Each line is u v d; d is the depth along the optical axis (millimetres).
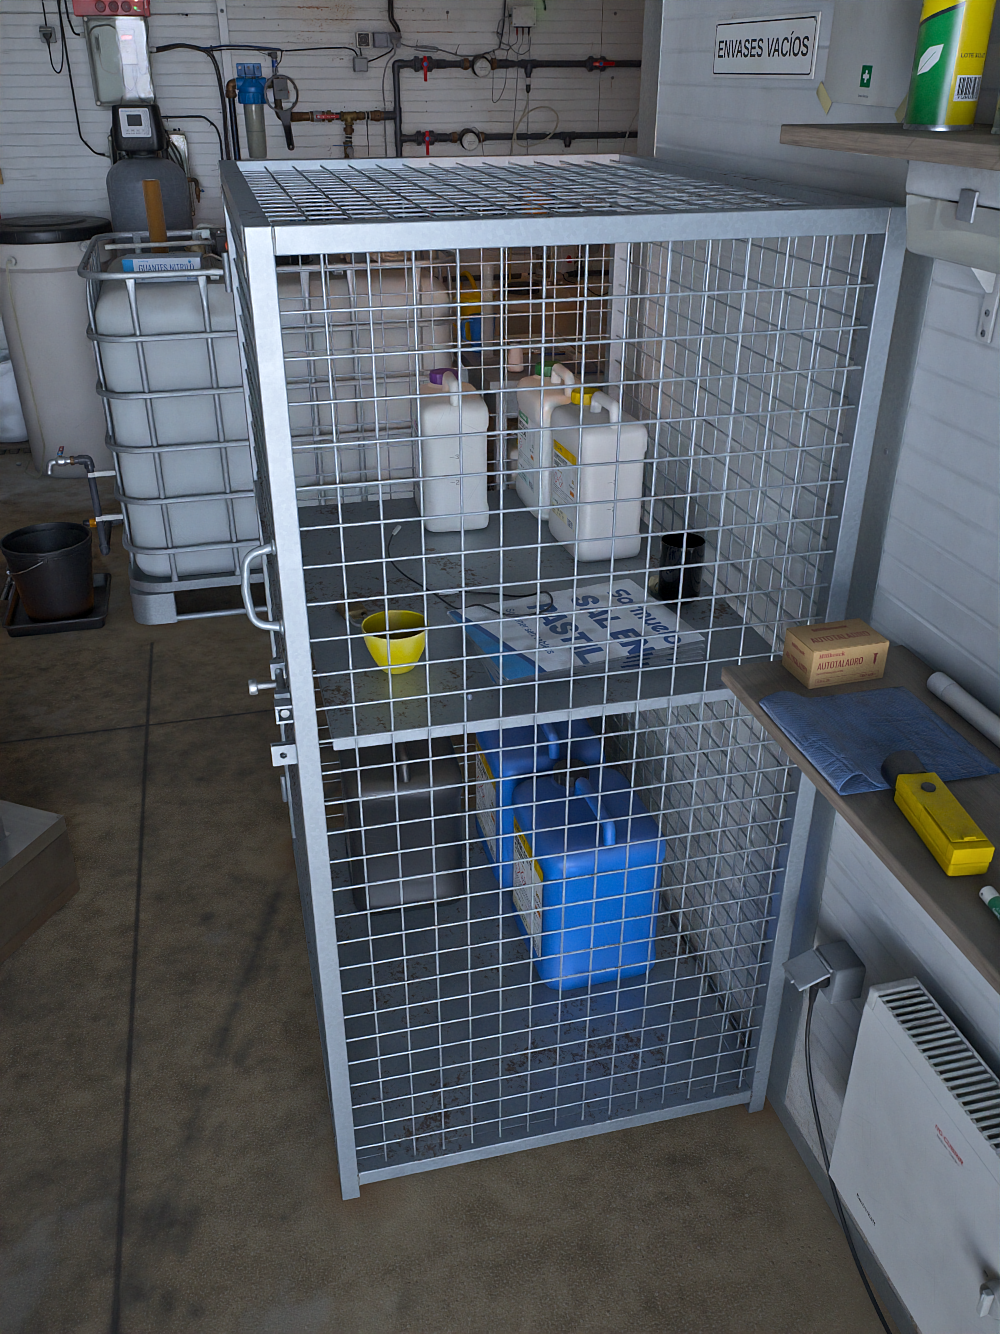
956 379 1308
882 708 1316
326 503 3835
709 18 1807
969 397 1287
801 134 1164
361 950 2339
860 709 1314
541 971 2240
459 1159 1911
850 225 1305
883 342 1386
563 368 2120
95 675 3527
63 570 3742
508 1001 2211
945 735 1264
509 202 1487
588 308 6266
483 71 5465
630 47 5689
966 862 1038
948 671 1387
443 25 5441
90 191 5479
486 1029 2147
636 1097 1969
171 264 3510
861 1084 1530
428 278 3636
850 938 1707
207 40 5303
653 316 2182
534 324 5651
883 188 1402
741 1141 1992
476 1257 1799
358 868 2376
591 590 1846
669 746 2373
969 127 1081
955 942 994
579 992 2232
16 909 2388
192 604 3993
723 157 1816
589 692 1606
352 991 1687
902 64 1334
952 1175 1338
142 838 2780
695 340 2004
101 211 5532
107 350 3460
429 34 5444
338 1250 1810
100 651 3672
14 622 3854
